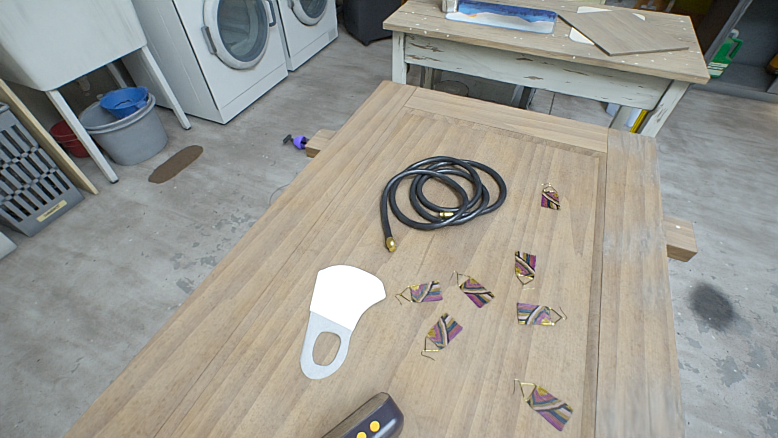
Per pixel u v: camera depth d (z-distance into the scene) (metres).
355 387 0.521
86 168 1.940
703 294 1.437
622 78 1.102
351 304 0.605
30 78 1.433
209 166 1.953
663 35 1.153
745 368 1.245
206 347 0.550
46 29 1.399
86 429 0.476
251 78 2.266
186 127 2.158
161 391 0.508
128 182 1.867
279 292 0.625
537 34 1.179
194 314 0.586
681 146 2.081
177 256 1.555
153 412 0.490
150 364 0.533
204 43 1.882
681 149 2.062
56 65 1.468
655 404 0.498
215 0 1.813
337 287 0.627
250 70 2.238
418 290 0.624
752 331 1.335
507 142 0.913
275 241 0.687
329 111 2.318
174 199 1.785
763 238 1.629
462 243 0.697
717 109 2.344
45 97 1.953
